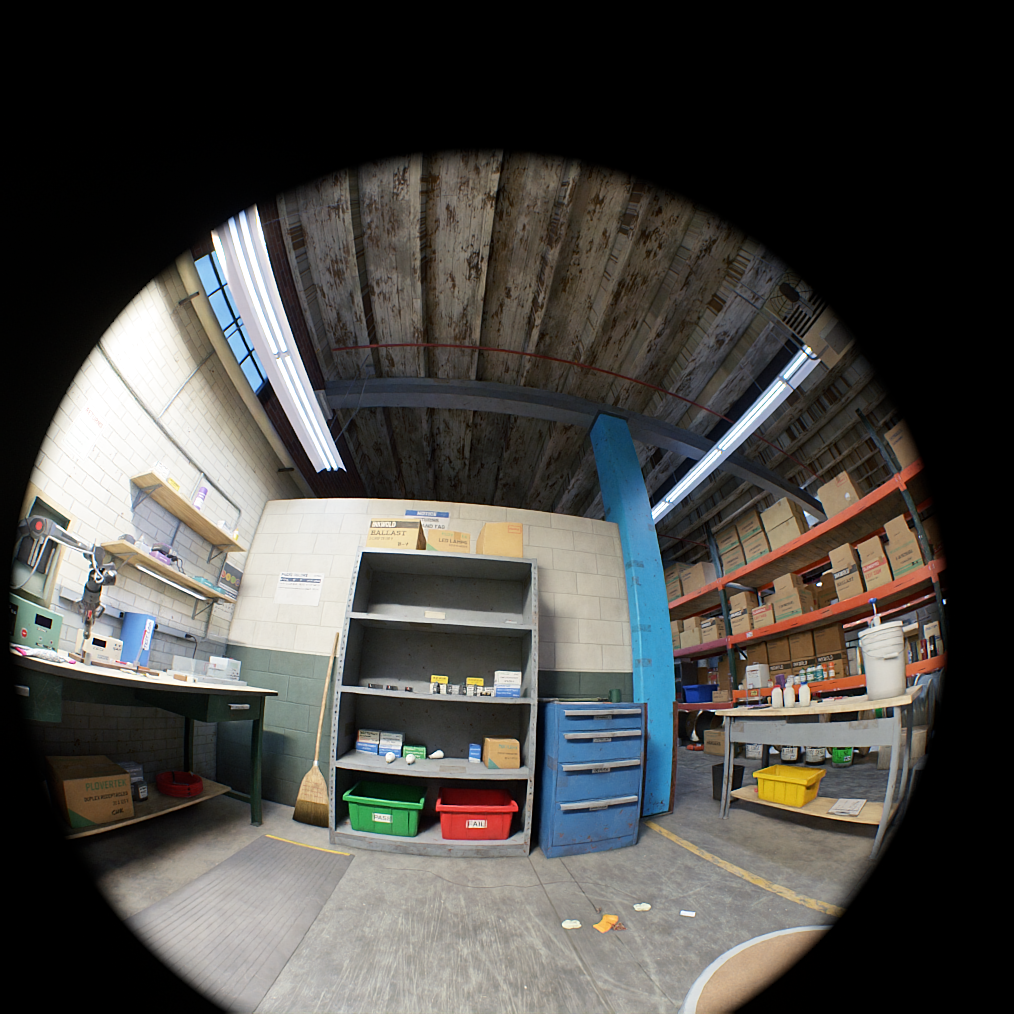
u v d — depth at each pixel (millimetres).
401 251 1494
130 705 959
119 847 480
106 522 779
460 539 1988
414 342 2589
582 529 2526
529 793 1614
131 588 1029
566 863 1340
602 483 2907
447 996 457
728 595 4342
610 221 1015
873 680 681
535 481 4712
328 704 1967
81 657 499
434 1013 379
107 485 725
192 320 777
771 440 2958
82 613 475
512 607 2268
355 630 1924
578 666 2205
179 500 1162
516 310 2184
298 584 2169
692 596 4455
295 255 1175
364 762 1574
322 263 1448
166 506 1186
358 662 2016
